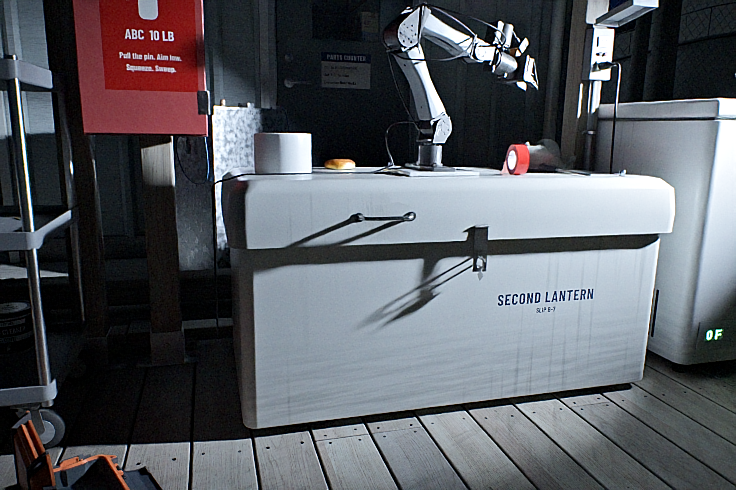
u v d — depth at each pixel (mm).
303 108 3331
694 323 1725
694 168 1664
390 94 3457
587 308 1580
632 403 1607
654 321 1838
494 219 1418
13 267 2979
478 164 3736
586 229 1499
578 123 2038
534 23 3625
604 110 2030
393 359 1446
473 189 1400
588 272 1556
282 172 1488
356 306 1388
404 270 1404
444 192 1374
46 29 1535
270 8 3168
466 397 1529
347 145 3447
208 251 2553
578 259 1539
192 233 2601
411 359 1460
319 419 1423
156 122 1444
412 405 1488
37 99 2973
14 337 1472
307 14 3232
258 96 3254
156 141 1666
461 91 3575
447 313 1462
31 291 1223
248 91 3251
